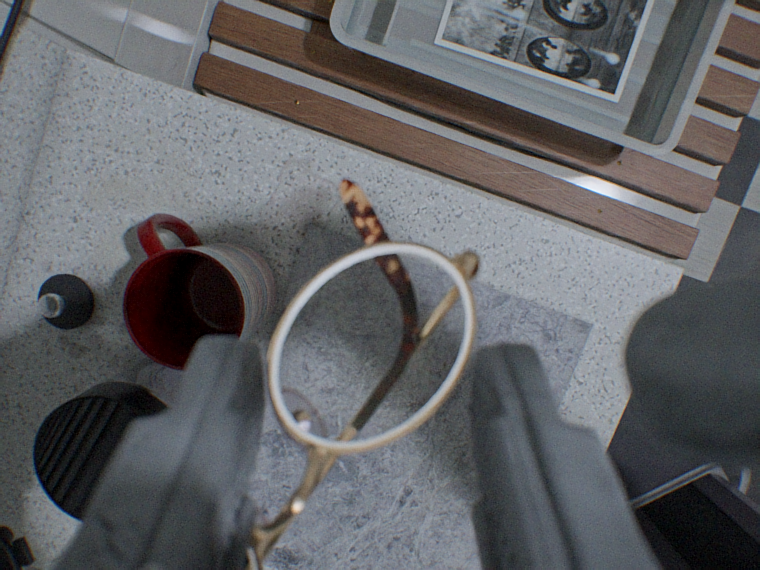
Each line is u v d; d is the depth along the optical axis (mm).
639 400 55
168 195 427
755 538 869
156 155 424
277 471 451
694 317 57
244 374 98
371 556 459
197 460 76
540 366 97
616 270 426
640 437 1076
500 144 701
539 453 79
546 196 675
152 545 65
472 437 113
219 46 681
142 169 425
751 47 646
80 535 65
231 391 90
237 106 690
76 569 61
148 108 419
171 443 78
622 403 440
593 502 71
